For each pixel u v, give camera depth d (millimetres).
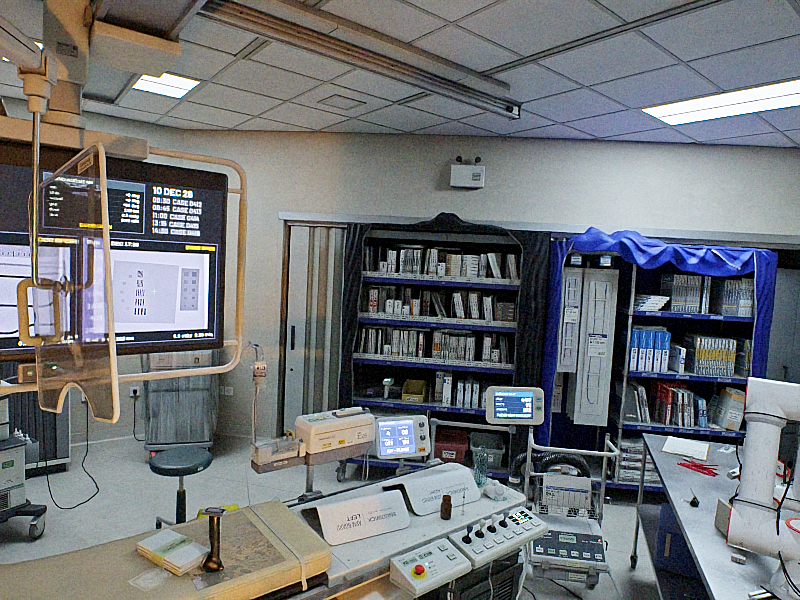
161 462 2929
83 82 1940
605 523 3655
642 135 4259
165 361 4217
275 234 4872
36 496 3570
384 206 4739
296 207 4832
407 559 1745
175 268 2256
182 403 4285
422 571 1674
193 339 2336
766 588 1481
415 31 2573
